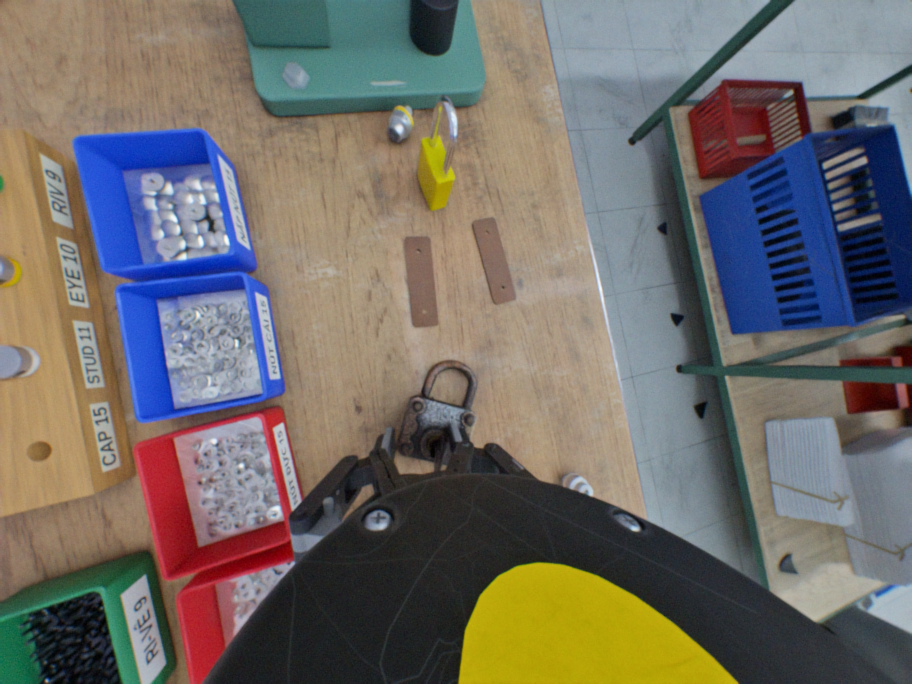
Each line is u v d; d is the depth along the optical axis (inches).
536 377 10.78
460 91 10.00
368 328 9.67
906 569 41.02
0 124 7.98
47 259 7.10
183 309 8.04
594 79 49.50
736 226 39.17
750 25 32.92
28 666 7.36
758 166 35.68
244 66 9.28
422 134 10.34
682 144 42.61
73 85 8.36
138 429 8.28
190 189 8.37
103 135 7.24
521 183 11.02
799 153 32.20
